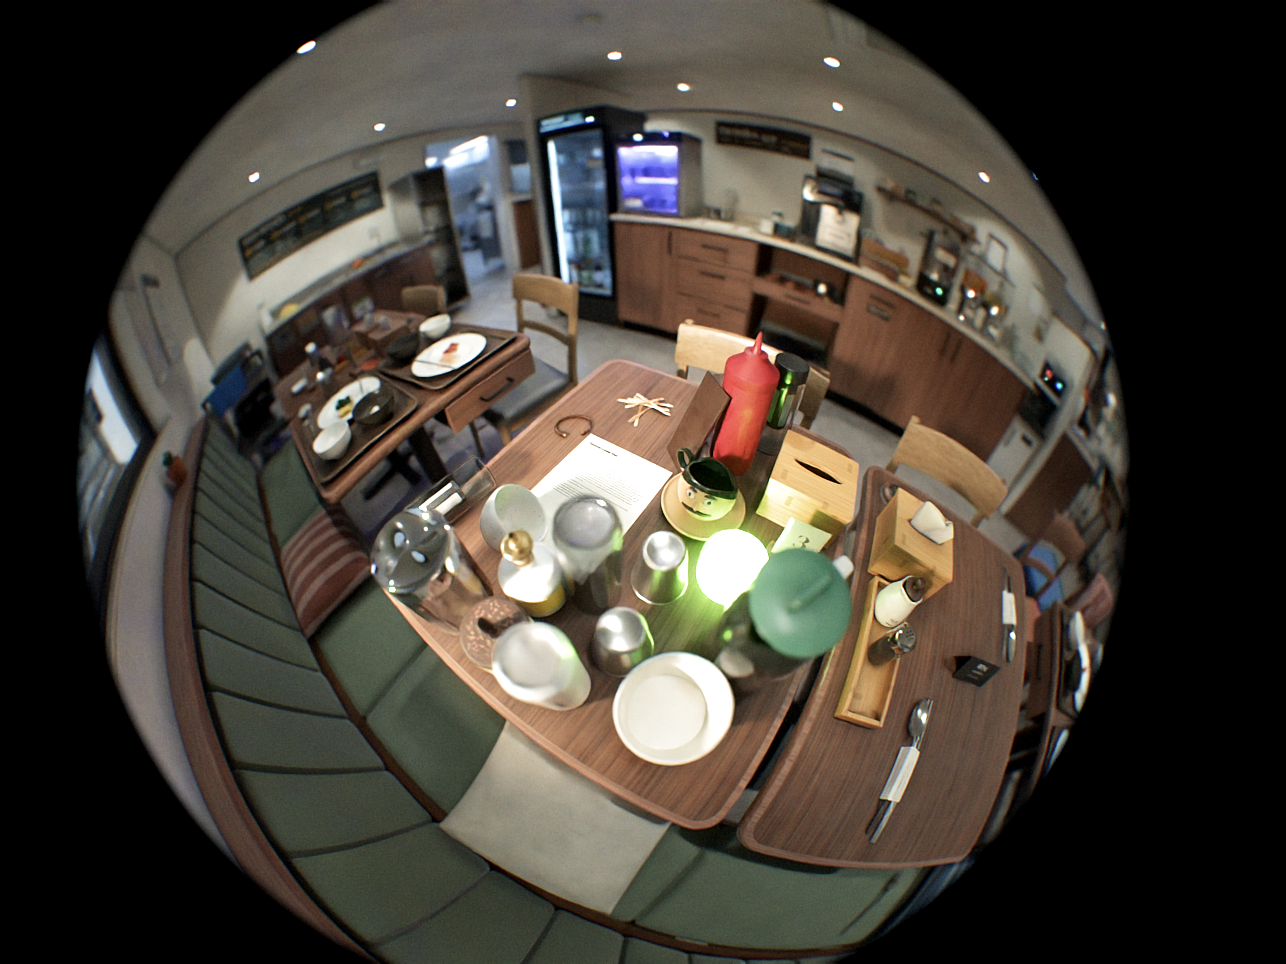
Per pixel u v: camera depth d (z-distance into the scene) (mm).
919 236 1010
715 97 1479
